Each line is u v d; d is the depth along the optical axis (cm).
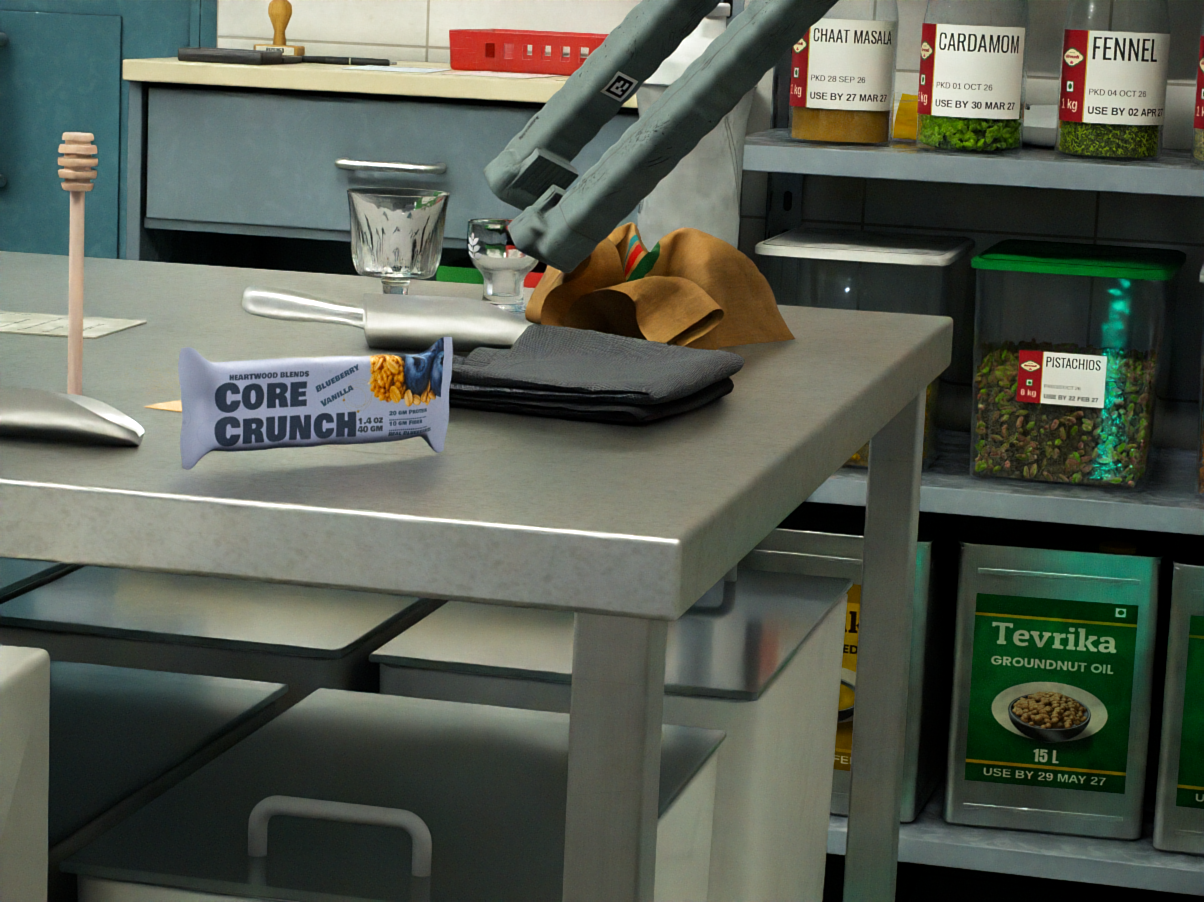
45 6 407.3
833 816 348.0
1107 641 339.2
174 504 139.0
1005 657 341.6
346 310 194.7
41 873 144.3
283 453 151.7
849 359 199.9
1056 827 343.7
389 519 136.5
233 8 393.2
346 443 150.0
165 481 142.2
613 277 202.7
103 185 408.8
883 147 338.7
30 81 409.1
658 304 199.8
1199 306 367.8
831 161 330.7
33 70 408.8
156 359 185.1
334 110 346.1
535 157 189.3
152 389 172.2
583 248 186.9
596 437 161.4
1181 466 355.7
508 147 192.0
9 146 411.4
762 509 152.9
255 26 392.9
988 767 344.0
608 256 201.8
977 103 330.8
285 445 148.0
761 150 332.4
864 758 230.6
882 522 227.4
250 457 150.1
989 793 344.5
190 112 350.6
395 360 150.7
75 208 161.3
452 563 136.0
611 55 187.3
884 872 231.6
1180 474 349.7
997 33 329.7
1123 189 323.2
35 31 407.8
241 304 216.7
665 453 157.0
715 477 150.1
